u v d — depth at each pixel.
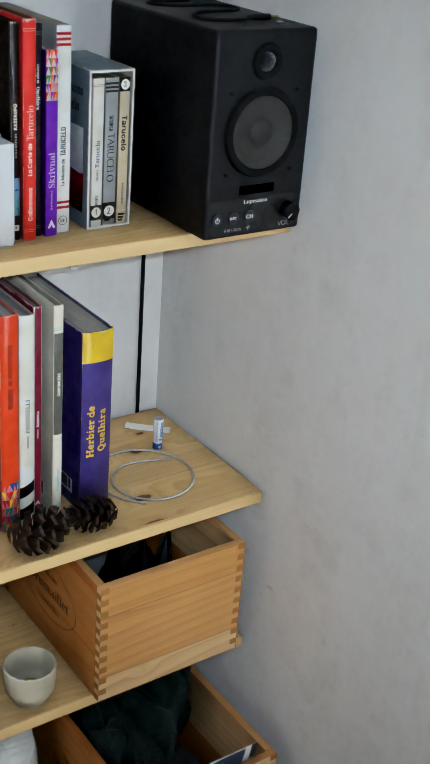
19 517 1.426
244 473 1.639
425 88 1.199
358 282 1.349
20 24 1.180
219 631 1.635
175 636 1.585
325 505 1.491
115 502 1.540
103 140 1.295
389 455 1.364
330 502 1.481
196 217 1.306
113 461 1.639
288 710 1.666
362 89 1.279
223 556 1.575
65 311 1.464
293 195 1.353
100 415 1.461
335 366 1.417
